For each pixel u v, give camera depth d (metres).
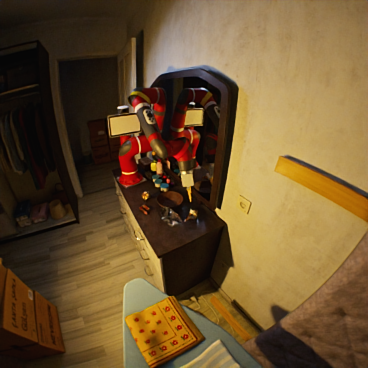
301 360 0.354
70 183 2.087
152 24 1.142
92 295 1.154
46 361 0.527
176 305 0.496
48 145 1.617
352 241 0.390
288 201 0.616
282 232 0.666
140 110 0.844
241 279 0.990
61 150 1.892
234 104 0.735
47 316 0.747
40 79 1.075
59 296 1.060
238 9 0.514
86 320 0.939
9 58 0.946
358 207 0.343
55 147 1.555
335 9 0.234
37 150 1.399
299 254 0.597
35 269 1.223
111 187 2.714
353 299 0.270
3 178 1.496
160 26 1.052
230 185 0.904
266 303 0.812
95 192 2.564
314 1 0.270
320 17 0.287
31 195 1.893
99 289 1.220
